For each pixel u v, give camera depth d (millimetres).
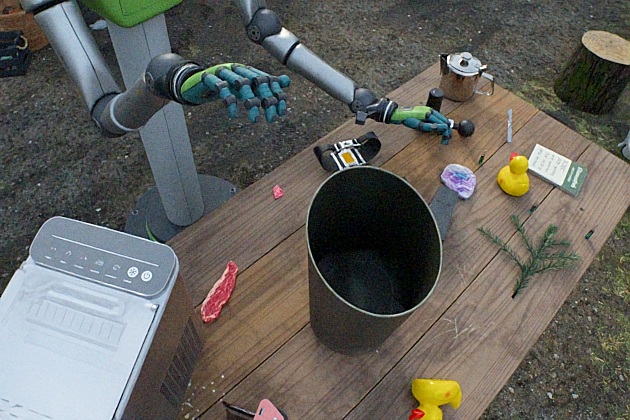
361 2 3165
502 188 1141
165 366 687
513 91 2620
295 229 1057
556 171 1184
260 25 1172
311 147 1217
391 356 881
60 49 891
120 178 2112
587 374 1610
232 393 827
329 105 2470
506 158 1221
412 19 3054
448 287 977
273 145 2273
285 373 854
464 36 2956
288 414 808
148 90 726
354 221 863
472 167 1195
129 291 624
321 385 843
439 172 1180
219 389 830
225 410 808
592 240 1063
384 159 1200
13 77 2558
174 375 742
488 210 1109
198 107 2428
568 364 1634
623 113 2552
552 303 958
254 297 949
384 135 1255
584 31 3099
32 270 643
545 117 1334
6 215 1959
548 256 1032
